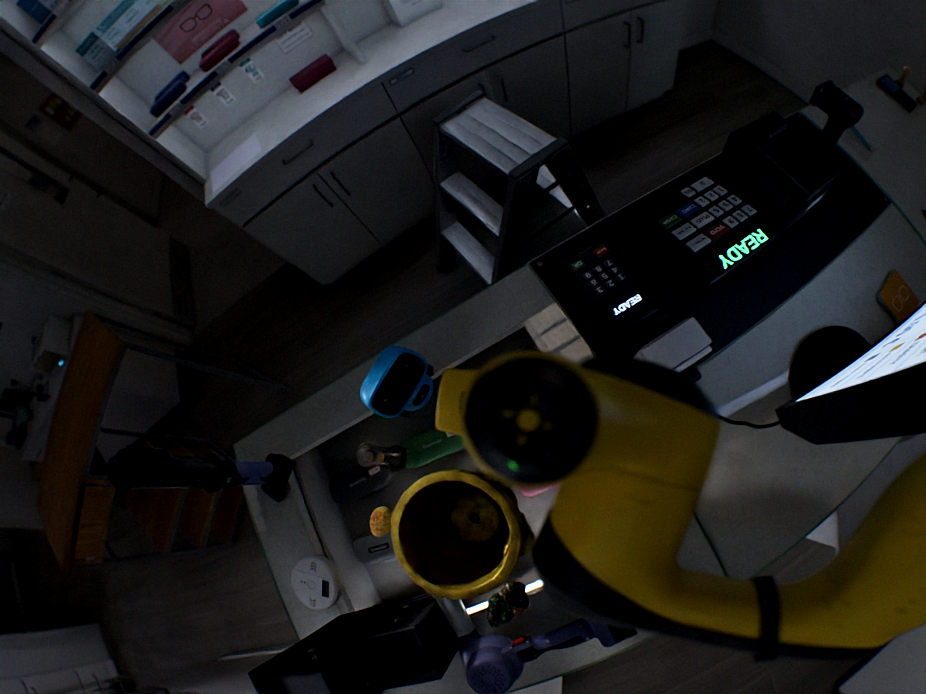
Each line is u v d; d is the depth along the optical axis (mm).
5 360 1379
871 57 689
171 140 1055
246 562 1657
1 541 2714
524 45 1110
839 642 81
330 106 1055
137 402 1803
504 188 1798
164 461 399
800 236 462
